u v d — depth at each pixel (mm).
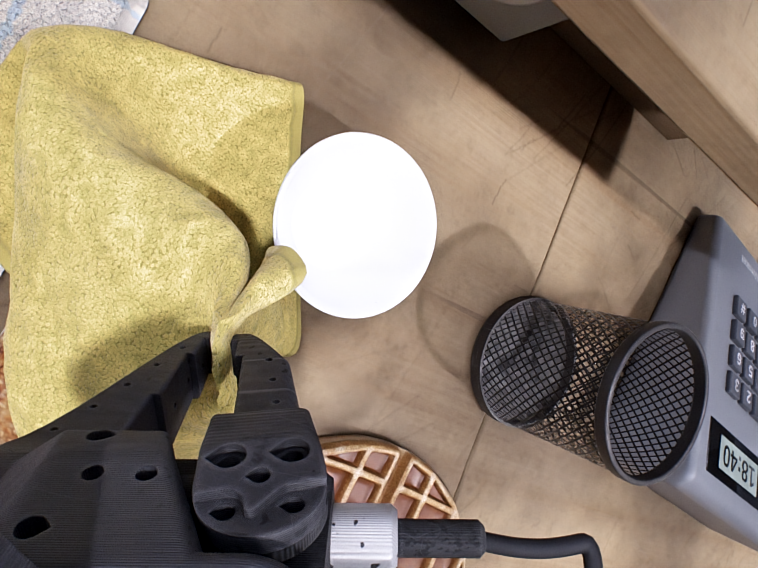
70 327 187
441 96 317
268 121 264
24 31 216
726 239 432
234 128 258
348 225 291
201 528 84
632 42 180
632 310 422
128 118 224
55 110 190
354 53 288
